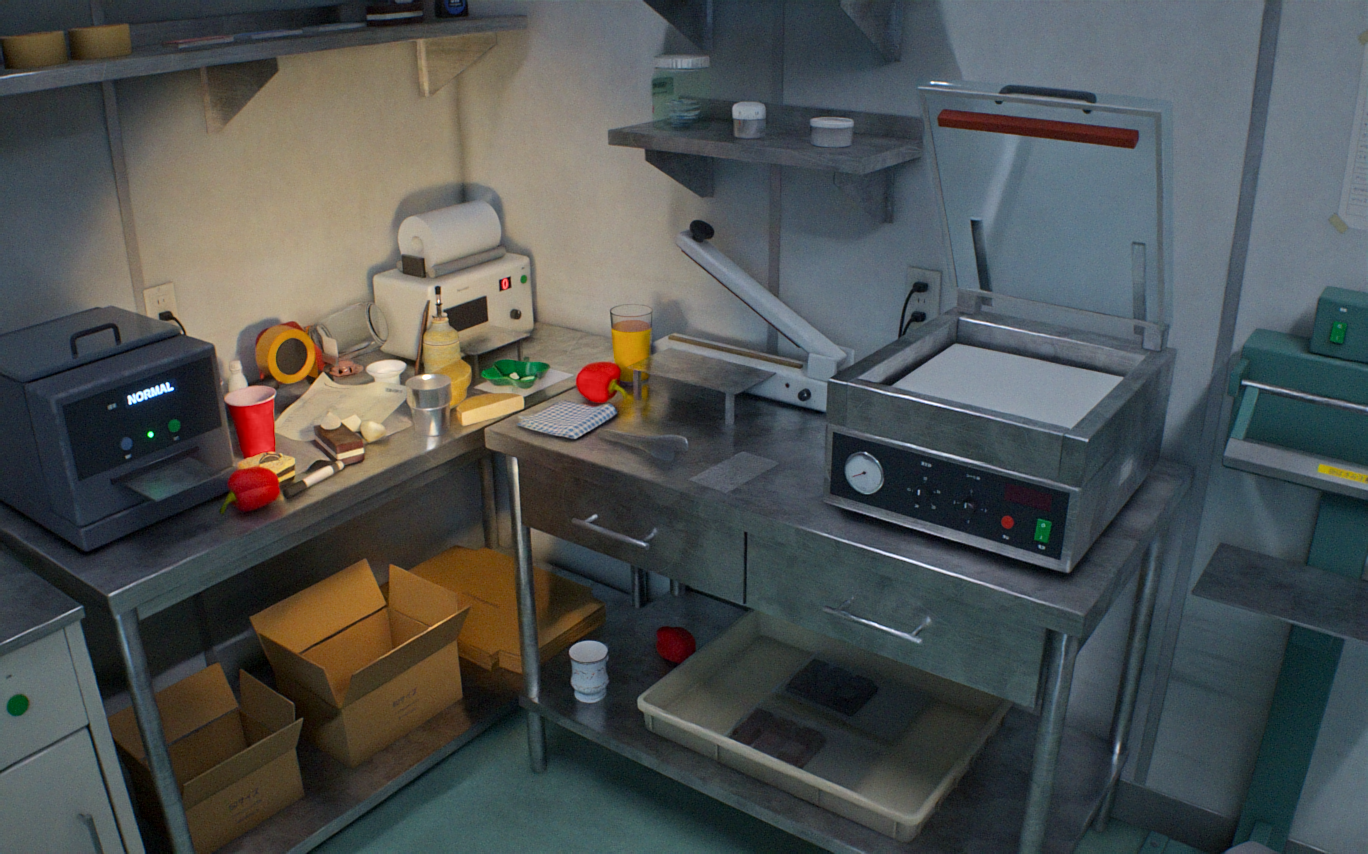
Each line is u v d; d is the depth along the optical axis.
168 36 2.151
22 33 1.923
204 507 1.946
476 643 2.690
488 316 2.632
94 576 1.728
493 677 2.649
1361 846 2.047
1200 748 2.191
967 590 1.679
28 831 1.690
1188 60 1.808
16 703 1.632
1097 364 1.938
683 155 2.363
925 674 2.419
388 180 2.692
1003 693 1.725
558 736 2.644
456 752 2.590
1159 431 1.939
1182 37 1.801
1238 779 2.161
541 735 2.487
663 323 2.653
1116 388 1.741
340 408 2.338
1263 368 1.771
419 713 2.472
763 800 2.140
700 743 2.252
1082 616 1.580
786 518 1.853
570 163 2.661
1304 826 2.106
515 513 2.270
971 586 1.673
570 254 2.753
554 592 2.900
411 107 2.693
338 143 2.550
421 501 3.029
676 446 2.093
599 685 2.410
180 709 2.242
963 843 2.022
